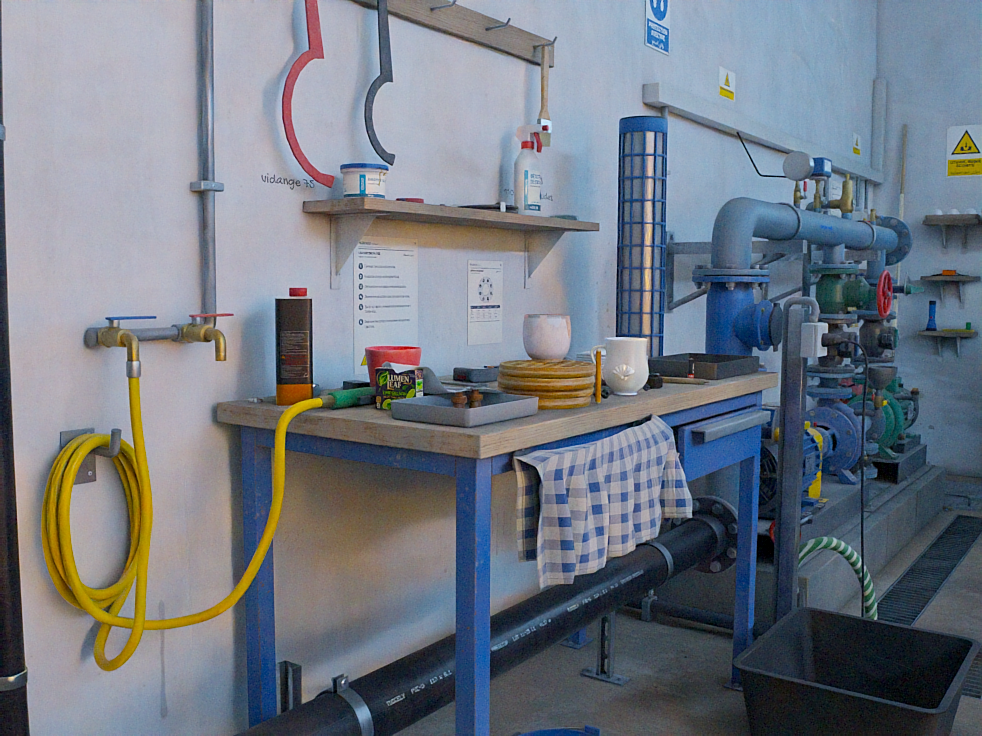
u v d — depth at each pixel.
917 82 5.196
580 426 1.609
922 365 5.292
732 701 2.364
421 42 2.157
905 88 5.236
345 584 2.061
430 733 2.190
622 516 1.610
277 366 1.676
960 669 2.008
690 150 3.353
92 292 1.537
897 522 3.625
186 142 1.666
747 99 3.762
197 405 1.720
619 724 2.240
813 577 2.762
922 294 5.265
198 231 1.699
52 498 1.438
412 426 1.458
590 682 2.481
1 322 1.334
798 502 2.502
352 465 2.058
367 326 2.069
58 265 1.486
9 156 1.410
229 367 1.774
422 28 2.157
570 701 2.366
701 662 2.613
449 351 2.309
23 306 1.444
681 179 3.306
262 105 1.798
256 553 1.542
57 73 1.463
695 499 2.704
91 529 1.560
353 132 2.000
